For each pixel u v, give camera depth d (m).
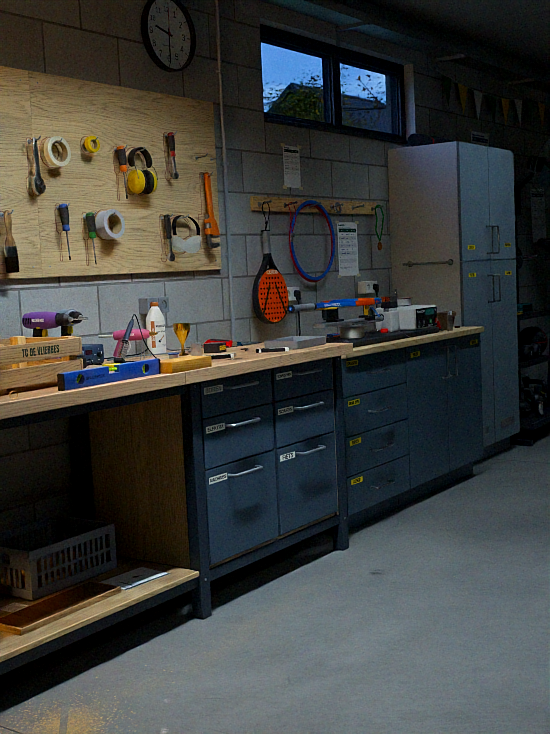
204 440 3.522
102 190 3.958
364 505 4.584
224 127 4.577
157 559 3.694
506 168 6.154
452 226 5.672
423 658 3.089
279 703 2.819
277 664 3.096
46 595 3.313
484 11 5.994
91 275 3.945
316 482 4.120
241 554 3.740
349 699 2.823
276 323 4.981
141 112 4.132
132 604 3.234
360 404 4.538
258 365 3.688
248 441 3.733
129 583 3.398
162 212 4.249
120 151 3.979
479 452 5.622
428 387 5.091
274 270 4.835
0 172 3.548
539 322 7.920
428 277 5.794
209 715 2.763
